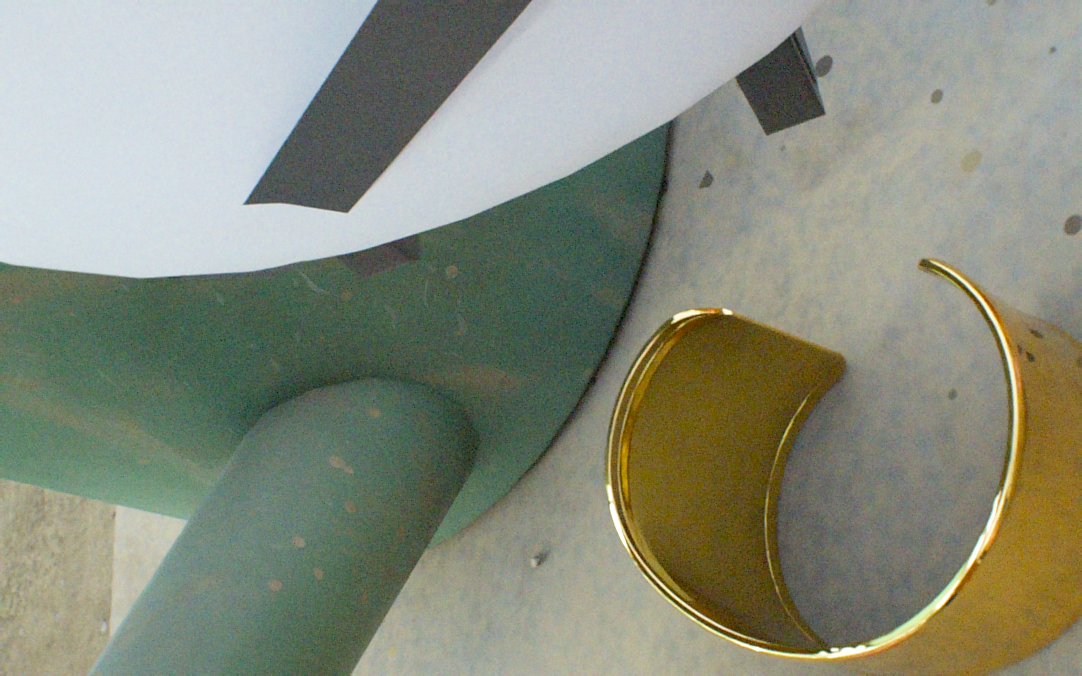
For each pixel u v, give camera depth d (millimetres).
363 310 260
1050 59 230
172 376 254
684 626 256
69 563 2507
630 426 227
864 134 255
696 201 282
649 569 218
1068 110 225
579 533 282
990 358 223
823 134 262
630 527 223
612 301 284
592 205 278
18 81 60
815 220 258
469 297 268
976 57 241
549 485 293
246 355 256
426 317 266
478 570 302
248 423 266
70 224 73
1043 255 221
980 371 224
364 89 59
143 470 274
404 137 65
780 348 234
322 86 58
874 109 254
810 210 260
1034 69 232
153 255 77
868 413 238
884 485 232
